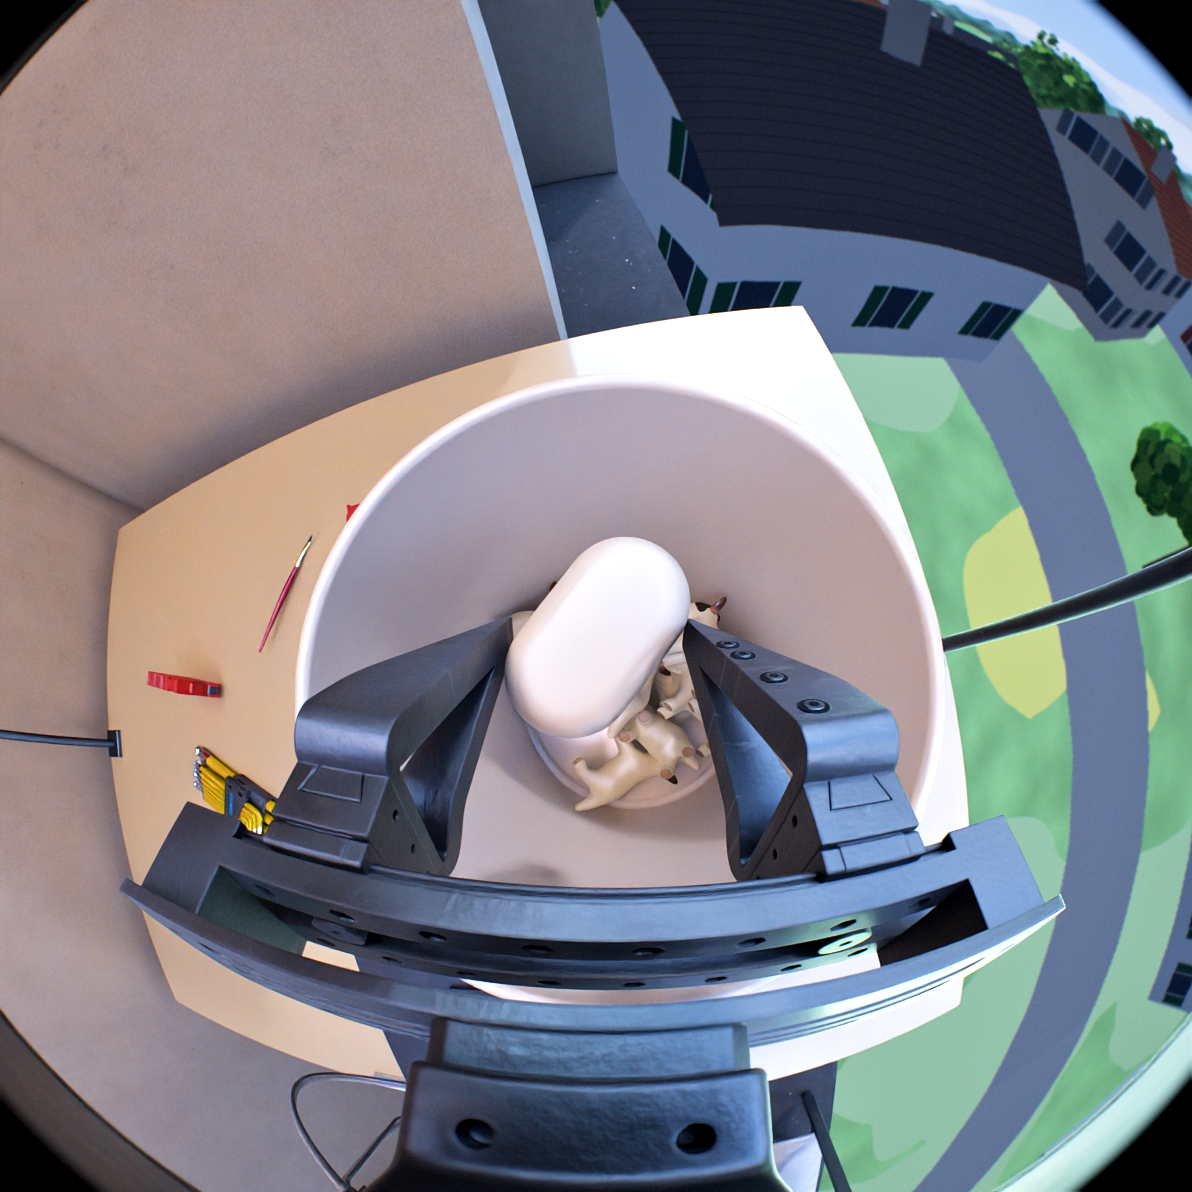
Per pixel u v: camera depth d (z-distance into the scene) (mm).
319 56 198
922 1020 353
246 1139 329
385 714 74
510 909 53
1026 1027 3122
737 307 10828
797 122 6206
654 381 213
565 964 64
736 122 6965
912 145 4923
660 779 505
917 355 8262
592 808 448
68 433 523
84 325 355
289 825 60
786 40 4297
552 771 526
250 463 716
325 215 420
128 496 805
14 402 357
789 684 87
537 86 1436
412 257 537
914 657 180
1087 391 4894
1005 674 7722
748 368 620
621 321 1750
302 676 202
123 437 627
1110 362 4075
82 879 439
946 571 9153
